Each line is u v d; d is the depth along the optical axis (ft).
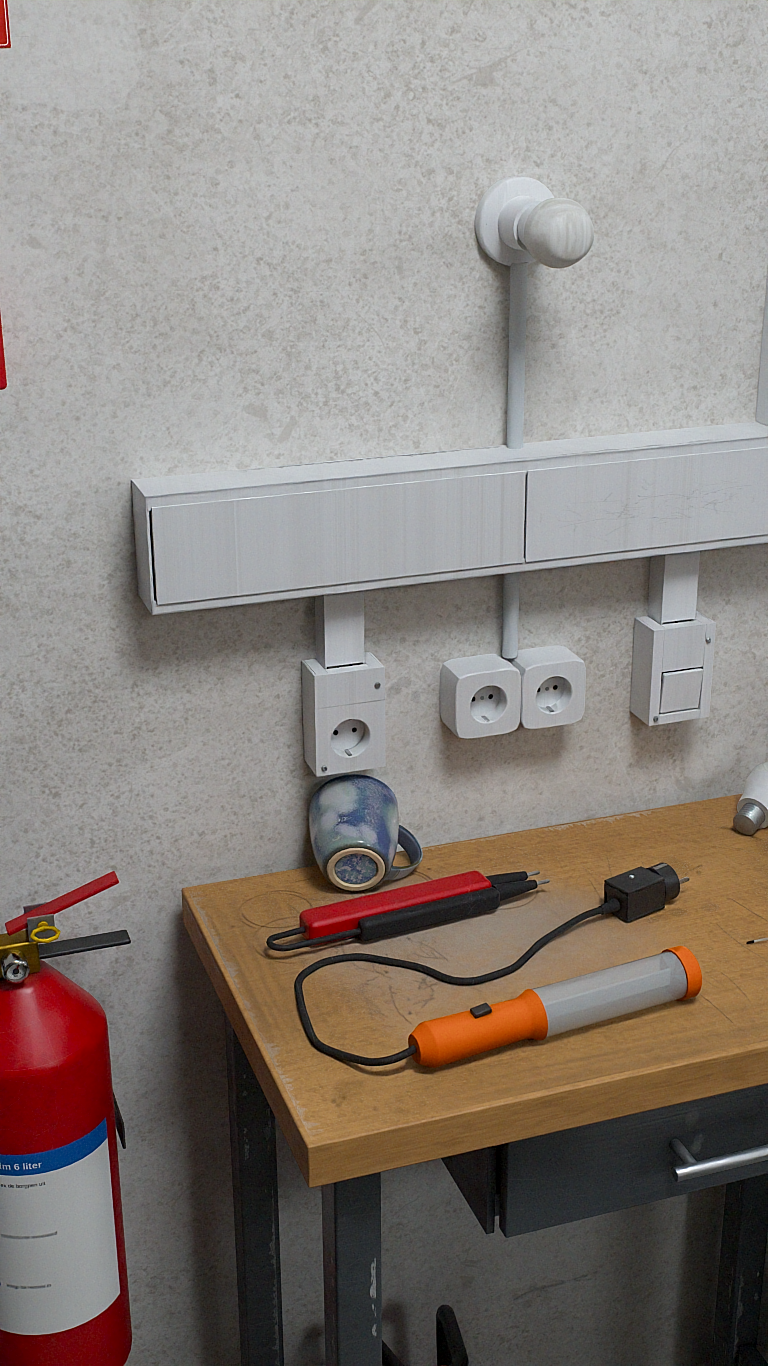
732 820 5.866
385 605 5.402
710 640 5.684
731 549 5.764
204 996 5.698
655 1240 6.820
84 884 5.399
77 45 4.507
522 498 5.200
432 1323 6.575
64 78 4.526
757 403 5.585
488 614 5.539
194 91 4.649
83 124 4.583
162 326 4.849
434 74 4.852
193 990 5.675
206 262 4.826
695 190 5.250
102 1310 5.401
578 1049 4.591
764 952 5.053
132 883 5.455
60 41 4.490
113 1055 5.661
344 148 4.841
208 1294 6.156
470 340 5.178
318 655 5.356
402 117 4.865
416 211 4.977
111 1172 5.314
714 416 5.558
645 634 5.666
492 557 5.238
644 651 5.689
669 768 6.006
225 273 4.855
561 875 5.504
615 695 5.818
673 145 5.172
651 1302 6.939
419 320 5.100
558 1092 4.419
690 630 5.650
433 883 5.272
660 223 5.250
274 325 4.957
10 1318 5.299
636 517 5.358
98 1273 5.342
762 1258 6.633
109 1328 5.456
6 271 4.652
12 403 4.785
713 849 5.667
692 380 5.483
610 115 5.071
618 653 5.762
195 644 5.232
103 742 5.246
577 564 5.356
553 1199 4.680
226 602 5.004
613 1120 4.650
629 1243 6.777
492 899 5.238
